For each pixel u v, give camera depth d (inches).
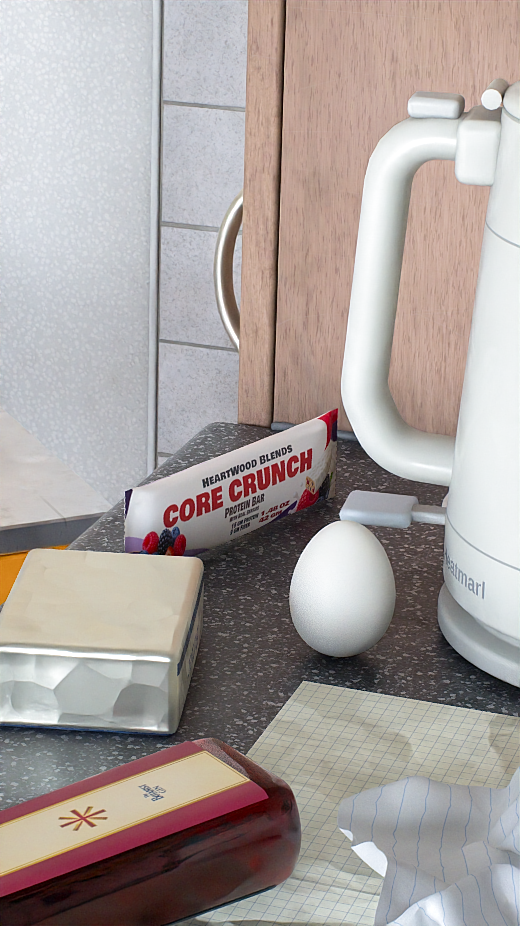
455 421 46.72
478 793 33.06
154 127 76.31
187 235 77.22
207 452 46.48
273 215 46.69
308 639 37.13
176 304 78.12
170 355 78.77
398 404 47.00
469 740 34.92
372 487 44.89
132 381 79.86
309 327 47.10
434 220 45.55
